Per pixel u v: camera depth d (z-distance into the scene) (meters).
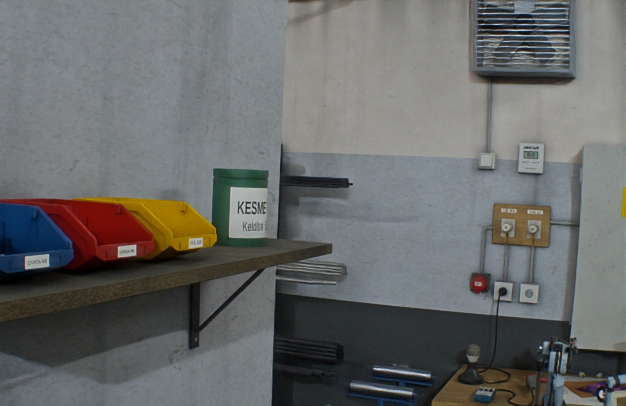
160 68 1.108
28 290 0.615
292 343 3.258
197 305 1.240
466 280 3.180
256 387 1.479
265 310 1.503
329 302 3.443
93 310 0.986
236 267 0.930
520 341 3.083
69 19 0.900
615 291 2.739
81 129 0.944
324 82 3.435
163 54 1.112
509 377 2.933
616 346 2.736
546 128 3.027
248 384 1.445
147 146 1.091
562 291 3.008
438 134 3.221
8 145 0.817
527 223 3.051
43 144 0.876
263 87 1.440
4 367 0.819
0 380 0.812
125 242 0.811
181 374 1.209
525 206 3.053
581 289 2.796
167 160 1.144
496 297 3.082
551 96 3.014
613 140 2.909
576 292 2.805
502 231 3.091
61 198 0.915
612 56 2.899
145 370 1.109
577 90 2.967
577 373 2.979
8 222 0.702
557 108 3.005
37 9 0.841
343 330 3.417
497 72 2.980
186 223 0.942
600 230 2.764
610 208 2.746
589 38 2.937
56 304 0.616
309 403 3.493
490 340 3.137
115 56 1.001
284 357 3.543
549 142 3.023
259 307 1.477
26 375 0.856
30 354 0.864
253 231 1.119
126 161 1.044
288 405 3.539
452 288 3.206
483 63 2.980
